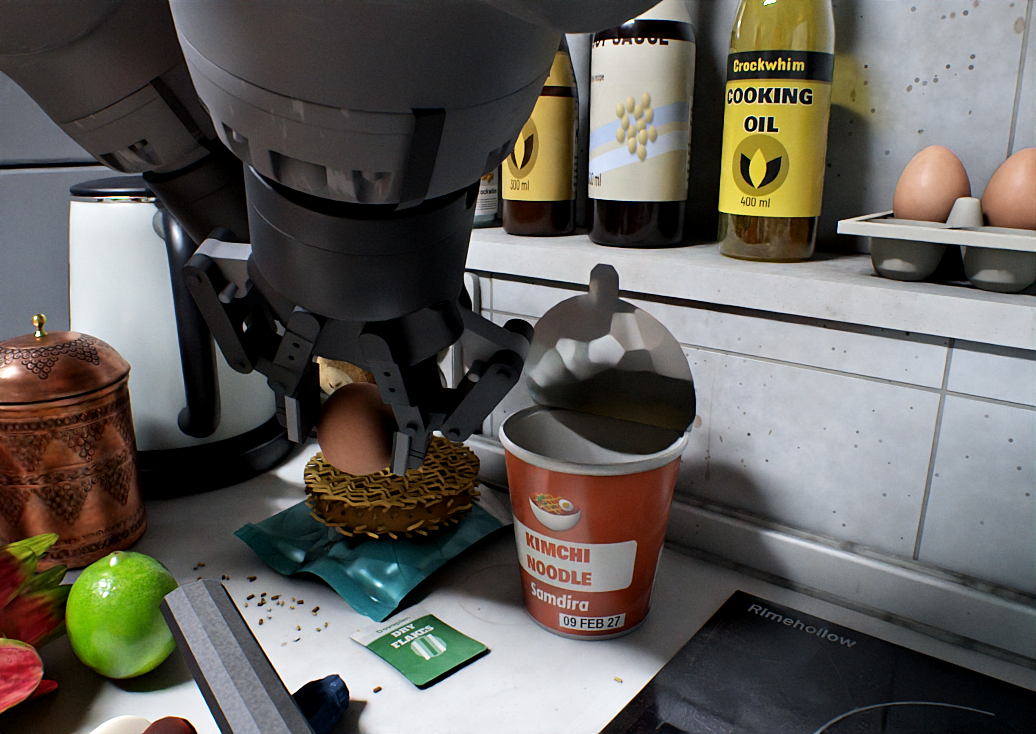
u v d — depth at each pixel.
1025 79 0.442
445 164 0.203
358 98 0.177
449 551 0.464
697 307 0.471
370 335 0.284
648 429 0.445
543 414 0.451
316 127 0.184
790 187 0.460
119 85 0.316
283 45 0.168
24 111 0.660
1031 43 0.436
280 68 0.173
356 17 0.159
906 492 0.417
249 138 0.195
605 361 0.411
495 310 0.568
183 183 0.364
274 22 0.164
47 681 0.348
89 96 0.317
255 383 0.609
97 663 0.346
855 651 0.391
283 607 0.433
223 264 0.298
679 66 0.499
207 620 0.298
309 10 0.159
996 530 0.393
